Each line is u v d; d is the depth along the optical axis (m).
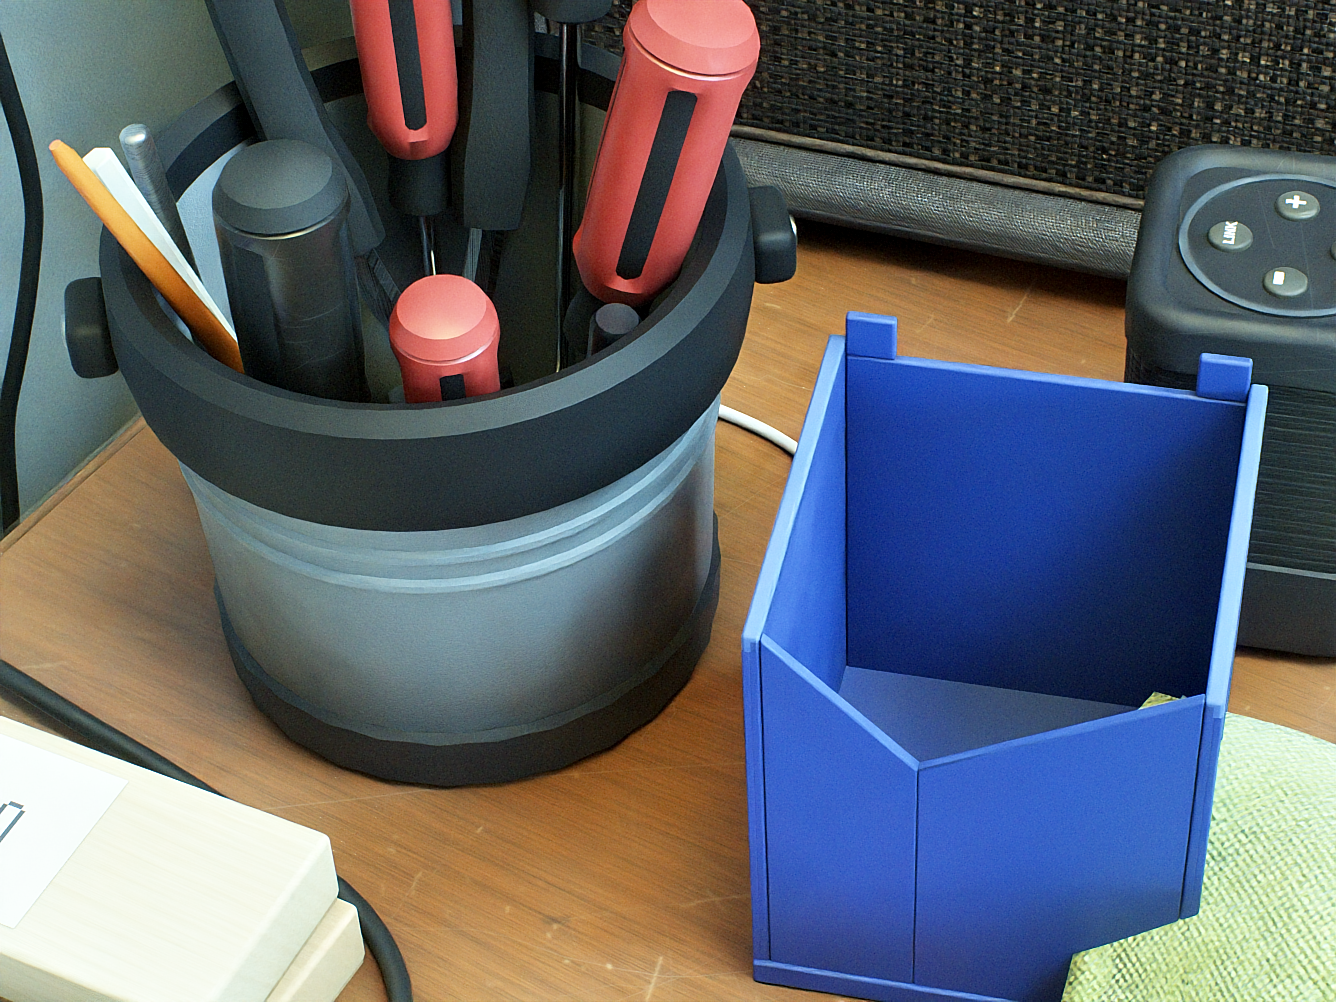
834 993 0.725
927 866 0.686
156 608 0.828
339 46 0.776
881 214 0.899
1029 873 0.680
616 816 0.769
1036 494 0.733
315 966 0.714
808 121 0.904
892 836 0.682
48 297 1.057
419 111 0.760
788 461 0.859
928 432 0.727
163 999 0.677
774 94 0.902
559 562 0.723
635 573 0.747
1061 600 0.756
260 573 0.742
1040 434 0.719
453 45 0.754
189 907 0.695
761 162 0.908
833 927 0.710
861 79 0.887
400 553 0.712
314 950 0.715
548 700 0.759
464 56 0.763
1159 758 0.643
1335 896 0.659
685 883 0.753
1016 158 0.887
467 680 0.747
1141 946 0.683
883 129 0.897
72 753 0.731
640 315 0.732
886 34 0.873
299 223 0.664
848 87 0.892
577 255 0.720
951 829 0.675
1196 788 0.647
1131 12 0.838
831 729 0.661
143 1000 0.677
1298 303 0.732
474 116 0.766
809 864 0.695
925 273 0.915
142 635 0.821
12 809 0.718
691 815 0.768
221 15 0.743
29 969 0.689
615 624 0.754
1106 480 0.725
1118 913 0.682
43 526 0.853
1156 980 0.675
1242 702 0.787
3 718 0.740
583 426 0.685
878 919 0.704
